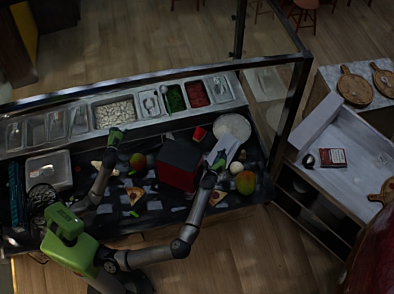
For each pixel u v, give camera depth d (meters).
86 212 1.998
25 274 2.864
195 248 3.017
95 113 2.538
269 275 2.885
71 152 2.453
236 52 2.542
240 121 2.501
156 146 2.463
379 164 2.426
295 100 1.769
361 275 1.611
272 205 3.203
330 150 2.452
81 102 2.532
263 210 3.181
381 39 4.353
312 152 2.483
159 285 2.856
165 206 2.277
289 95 1.785
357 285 1.610
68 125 2.416
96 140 2.416
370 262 1.559
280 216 3.149
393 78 2.871
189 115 2.459
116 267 1.667
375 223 1.879
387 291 1.337
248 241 3.041
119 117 2.512
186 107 2.492
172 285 2.857
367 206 2.267
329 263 2.913
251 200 2.291
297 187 2.688
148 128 2.455
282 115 1.944
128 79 1.407
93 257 1.670
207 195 1.722
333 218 2.647
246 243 3.033
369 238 1.789
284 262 2.938
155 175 2.385
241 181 2.239
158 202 2.290
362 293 1.502
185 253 1.588
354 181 2.364
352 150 2.488
